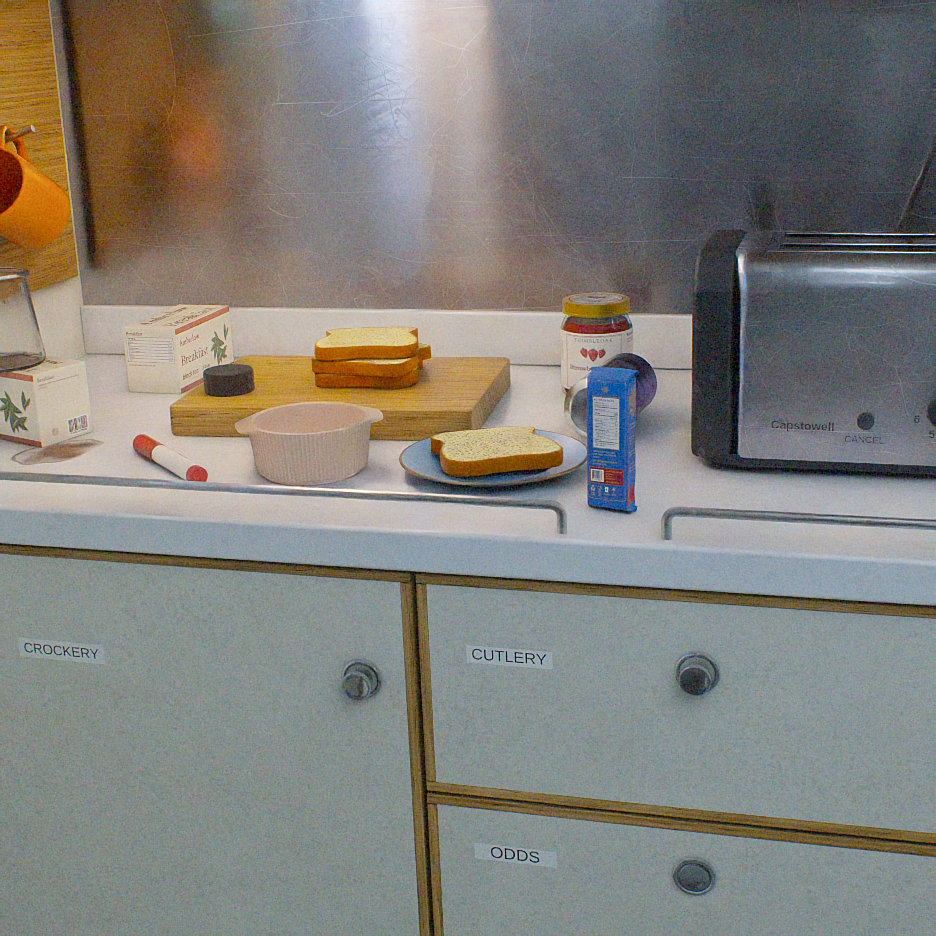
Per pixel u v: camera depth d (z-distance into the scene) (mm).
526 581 1128
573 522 1135
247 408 1392
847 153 1487
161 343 1564
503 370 1508
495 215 1607
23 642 1278
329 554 1156
